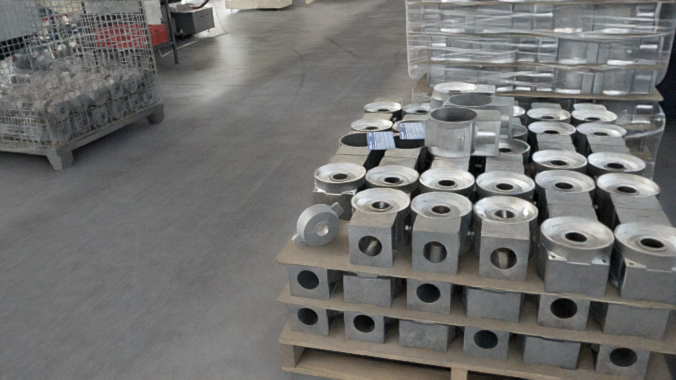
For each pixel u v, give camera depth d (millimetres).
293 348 1691
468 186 1667
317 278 1667
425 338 1585
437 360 1564
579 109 2304
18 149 3305
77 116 3494
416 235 1448
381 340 1630
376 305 1585
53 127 3348
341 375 1695
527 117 2274
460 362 1551
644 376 1454
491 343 1560
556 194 1594
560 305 1496
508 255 1482
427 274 1479
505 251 1565
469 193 1683
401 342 1613
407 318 1530
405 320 1578
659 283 1299
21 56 4243
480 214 1543
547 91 2550
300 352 1761
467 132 1848
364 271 1506
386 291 1549
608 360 1461
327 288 1598
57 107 3323
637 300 1332
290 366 1723
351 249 1519
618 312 1394
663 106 3331
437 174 1808
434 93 2220
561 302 1507
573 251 1327
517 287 1409
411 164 1851
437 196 1644
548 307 1439
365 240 1570
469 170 1965
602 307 1449
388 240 1477
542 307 1443
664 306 1311
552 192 1607
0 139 3340
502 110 2001
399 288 1621
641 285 1313
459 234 1518
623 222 1428
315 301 1617
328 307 1590
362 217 1521
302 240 1613
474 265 1507
